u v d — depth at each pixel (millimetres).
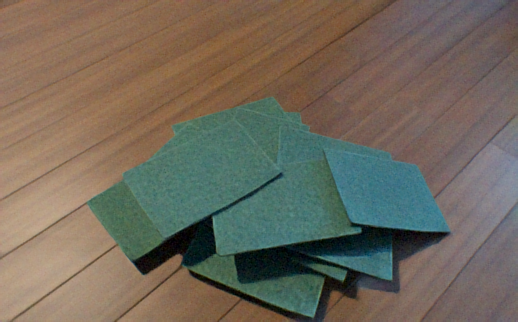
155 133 671
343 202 517
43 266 537
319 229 507
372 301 523
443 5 902
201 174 547
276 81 751
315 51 803
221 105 712
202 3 883
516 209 608
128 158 640
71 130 669
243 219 514
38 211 583
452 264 555
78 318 501
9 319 499
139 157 642
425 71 778
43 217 577
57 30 814
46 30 813
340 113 709
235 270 521
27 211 582
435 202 606
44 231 565
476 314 518
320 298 522
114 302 512
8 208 584
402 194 582
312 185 545
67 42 794
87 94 718
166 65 767
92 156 640
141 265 541
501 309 523
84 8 858
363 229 550
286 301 501
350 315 512
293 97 729
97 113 692
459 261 558
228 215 517
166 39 811
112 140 660
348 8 887
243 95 728
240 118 635
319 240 524
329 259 512
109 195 574
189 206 519
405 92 744
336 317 510
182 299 517
